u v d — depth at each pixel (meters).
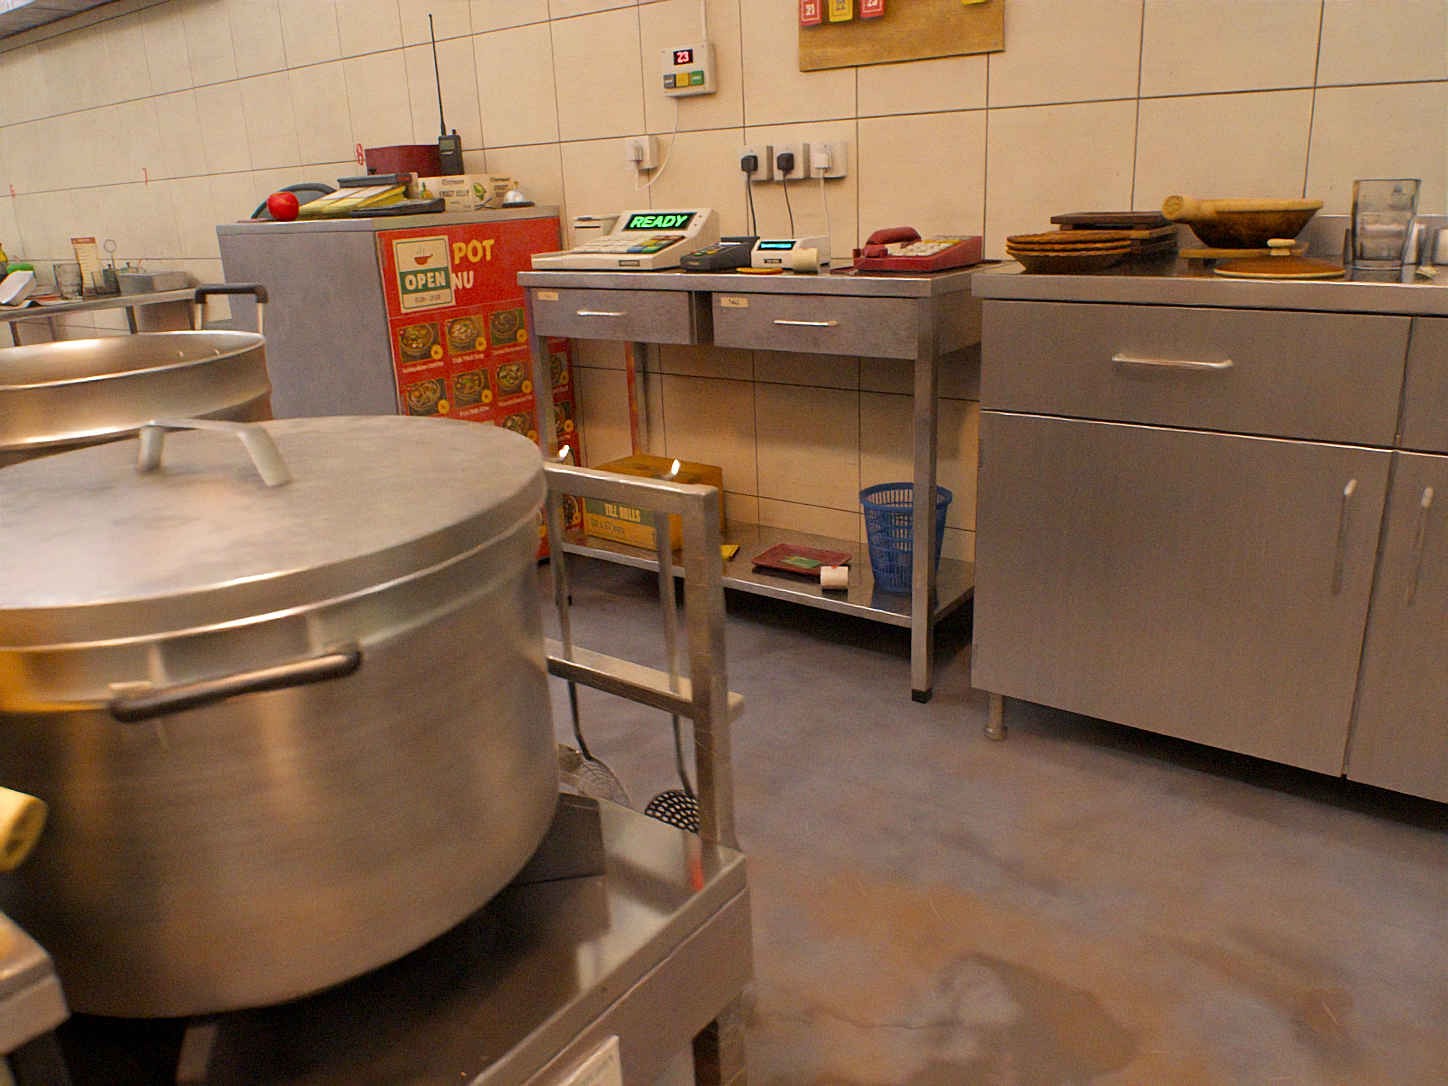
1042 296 1.721
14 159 4.859
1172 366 1.602
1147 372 1.666
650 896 0.871
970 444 2.420
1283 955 1.467
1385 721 1.598
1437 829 1.721
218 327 3.347
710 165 2.619
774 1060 1.338
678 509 0.864
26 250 5.042
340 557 0.596
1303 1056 1.296
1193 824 1.774
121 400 1.070
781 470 2.753
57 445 1.049
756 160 2.490
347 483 0.734
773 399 2.705
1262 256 1.593
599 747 2.114
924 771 1.976
